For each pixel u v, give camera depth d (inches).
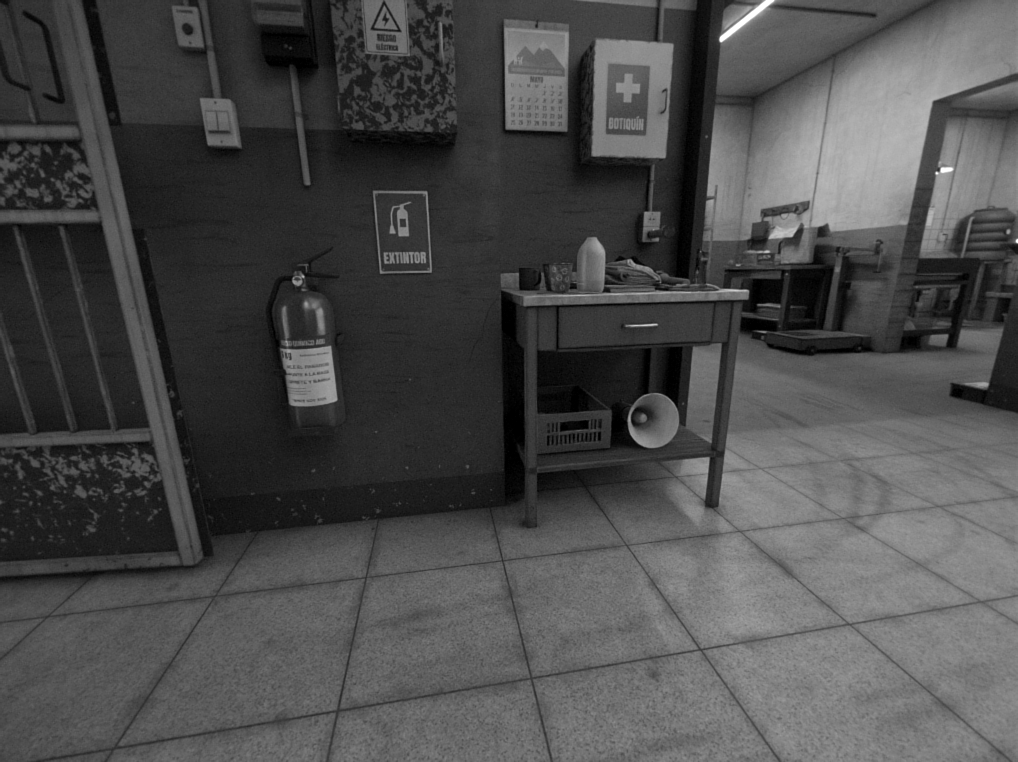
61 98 40.73
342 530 58.78
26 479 46.93
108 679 37.61
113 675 37.97
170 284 49.96
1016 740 31.67
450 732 32.88
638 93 62.93
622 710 34.31
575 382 78.30
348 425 57.41
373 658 39.27
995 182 260.49
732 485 69.15
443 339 56.75
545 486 69.78
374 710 34.61
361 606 45.39
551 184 69.32
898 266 161.01
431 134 47.24
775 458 78.54
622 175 70.83
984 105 242.63
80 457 46.82
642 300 52.91
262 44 44.06
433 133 46.91
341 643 40.91
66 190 40.55
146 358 44.17
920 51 149.86
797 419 98.12
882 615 43.14
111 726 33.68
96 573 51.02
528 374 53.26
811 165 194.94
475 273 55.39
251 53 45.99
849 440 86.01
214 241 49.65
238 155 48.02
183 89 45.76
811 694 35.33
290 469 57.54
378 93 44.73
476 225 54.00
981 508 61.56
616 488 68.79
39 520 48.18
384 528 59.08
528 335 52.07
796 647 39.70
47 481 47.17
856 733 32.34
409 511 61.89
